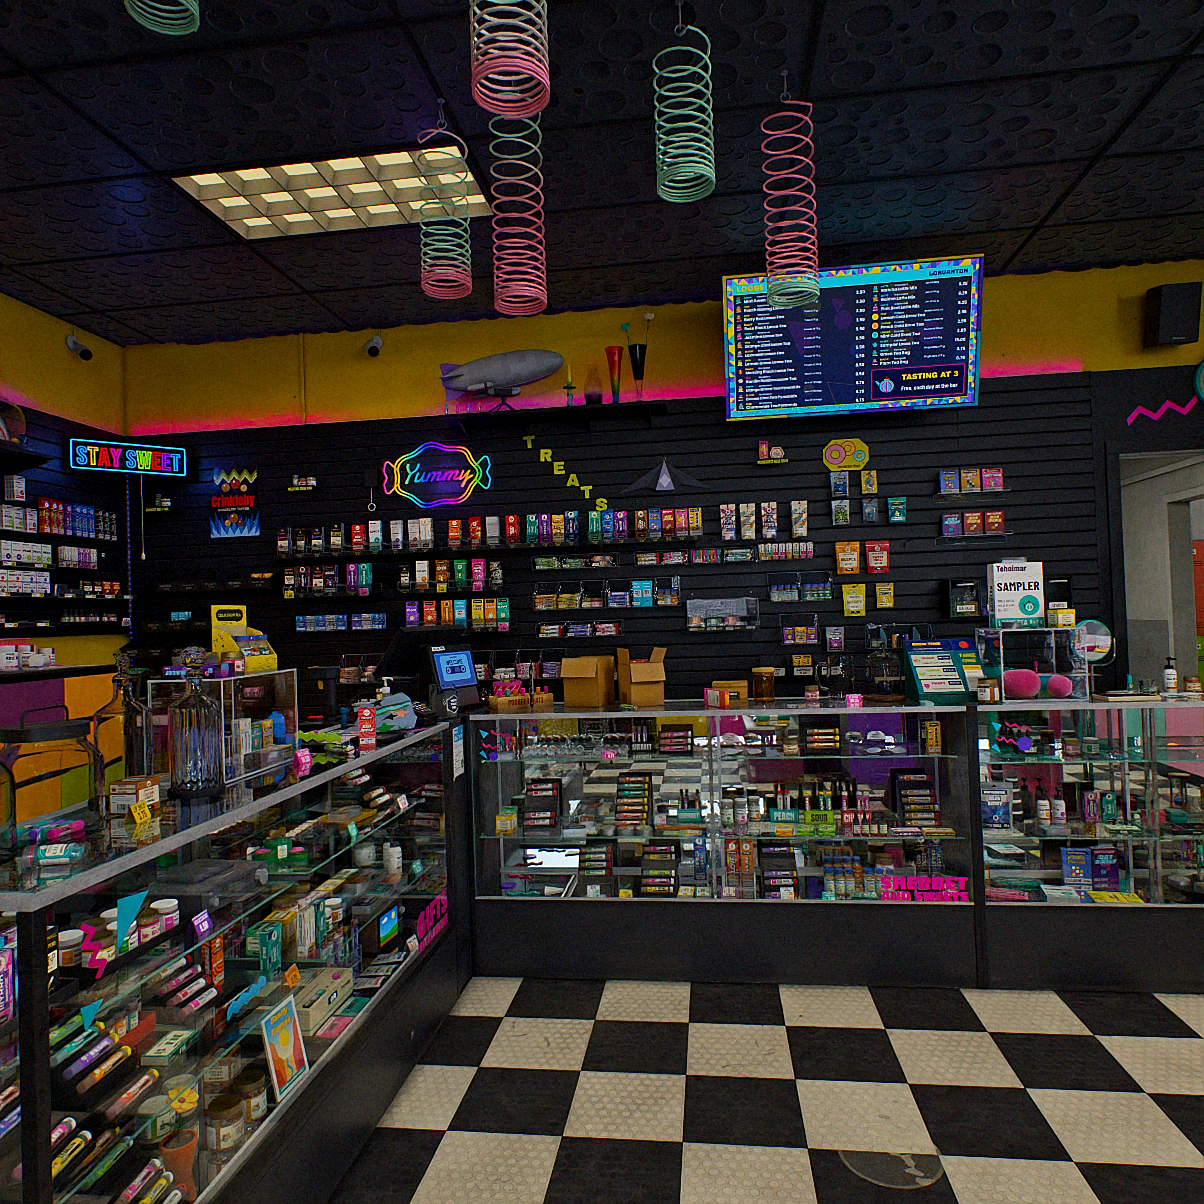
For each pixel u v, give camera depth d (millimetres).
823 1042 2493
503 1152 2030
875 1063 2369
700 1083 2298
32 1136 1098
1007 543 4441
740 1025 2612
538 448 4805
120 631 5025
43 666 3935
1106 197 3685
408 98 2820
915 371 4184
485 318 4854
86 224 3617
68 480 4659
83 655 4749
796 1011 2690
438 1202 1864
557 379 4800
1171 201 3745
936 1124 2082
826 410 4280
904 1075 2303
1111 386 4402
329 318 4814
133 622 4988
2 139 2972
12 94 2720
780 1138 2048
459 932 2914
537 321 4820
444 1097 2273
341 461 4964
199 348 5101
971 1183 1866
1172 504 6775
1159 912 2730
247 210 3572
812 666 4404
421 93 2790
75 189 3322
